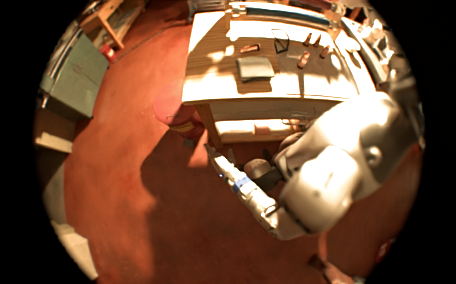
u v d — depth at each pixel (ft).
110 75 5.196
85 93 3.964
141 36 5.744
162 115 2.964
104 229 3.608
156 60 5.160
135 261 3.348
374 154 0.410
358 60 1.624
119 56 5.485
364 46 1.569
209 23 1.803
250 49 1.550
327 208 0.415
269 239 3.555
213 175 4.054
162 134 4.382
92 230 3.558
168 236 3.637
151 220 3.757
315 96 1.455
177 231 3.680
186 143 4.056
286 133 3.559
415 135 0.248
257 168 1.805
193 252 3.509
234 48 1.639
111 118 4.622
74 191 3.938
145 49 5.413
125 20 5.602
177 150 4.249
